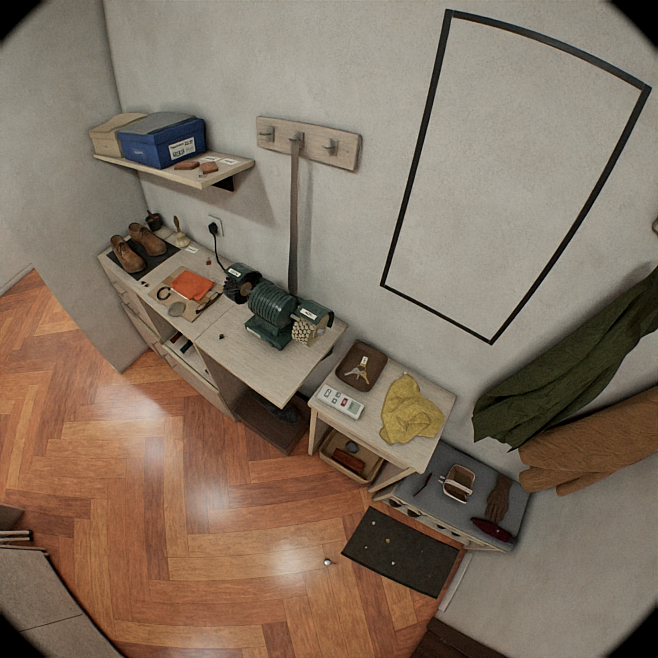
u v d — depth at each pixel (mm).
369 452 1600
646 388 471
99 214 1148
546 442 730
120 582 953
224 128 748
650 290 313
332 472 1519
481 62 330
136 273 1156
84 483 1256
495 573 888
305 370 930
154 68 682
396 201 638
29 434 1341
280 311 858
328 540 1278
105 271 1341
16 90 480
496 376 800
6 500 1009
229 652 828
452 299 729
